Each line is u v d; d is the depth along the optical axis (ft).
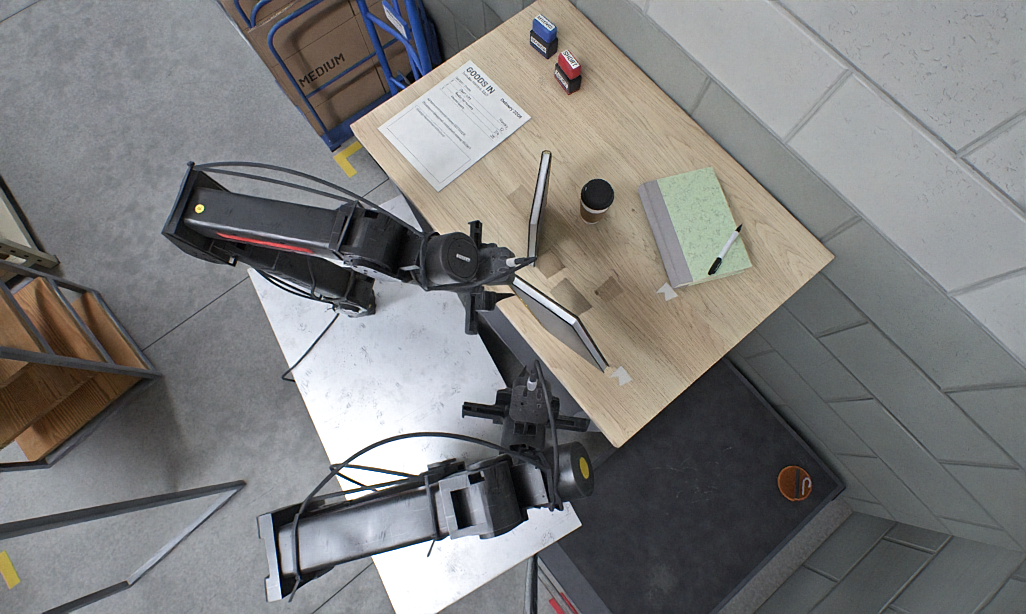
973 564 3.970
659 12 3.234
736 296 3.244
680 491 5.103
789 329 4.364
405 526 1.604
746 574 4.904
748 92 3.067
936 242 2.691
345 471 2.969
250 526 5.636
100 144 6.900
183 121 6.988
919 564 4.352
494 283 2.059
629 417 3.051
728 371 5.415
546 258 3.317
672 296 3.246
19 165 6.821
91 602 4.960
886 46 2.267
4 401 5.179
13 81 7.169
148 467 5.804
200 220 1.874
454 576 2.821
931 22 2.069
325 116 6.538
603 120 3.584
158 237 6.541
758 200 3.419
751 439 5.232
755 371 5.413
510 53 3.735
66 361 4.779
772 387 5.331
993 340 2.794
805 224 3.394
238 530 5.626
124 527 5.639
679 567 4.923
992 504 3.683
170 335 6.205
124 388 5.831
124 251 6.493
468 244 1.928
